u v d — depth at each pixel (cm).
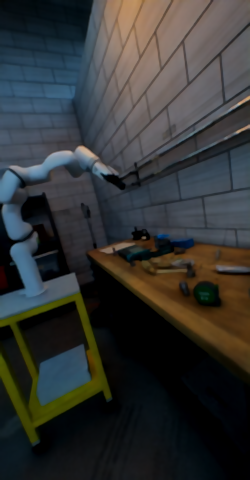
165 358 114.8
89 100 223.1
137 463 89.8
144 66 123.2
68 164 83.5
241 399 84.4
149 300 65.2
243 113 78.3
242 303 51.7
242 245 96.1
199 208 115.3
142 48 120.2
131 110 151.5
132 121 154.0
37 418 100.5
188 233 131.1
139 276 87.0
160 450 92.6
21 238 99.8
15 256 97.3
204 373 100.1
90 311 240.9
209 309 52.1
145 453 92.7
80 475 89.9
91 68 194.1
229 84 80.0
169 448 92.7
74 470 92.1
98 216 314.4
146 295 67.7
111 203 256.6
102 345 174.6
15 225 95.8
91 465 92.6
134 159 168.4
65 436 107.5
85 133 271.4
